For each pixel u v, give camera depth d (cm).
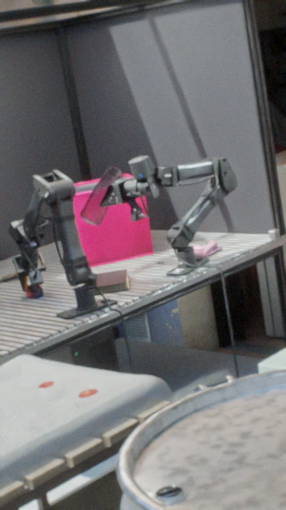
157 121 388.0
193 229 327.2
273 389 183.2
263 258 350.4
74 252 295.5
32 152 406.0
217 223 379.9
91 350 362.5
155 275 329.2
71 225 295.2
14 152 399.4
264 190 358.7
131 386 202.3
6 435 189.1
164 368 389.1
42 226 312.1
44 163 410.7
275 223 355.9
